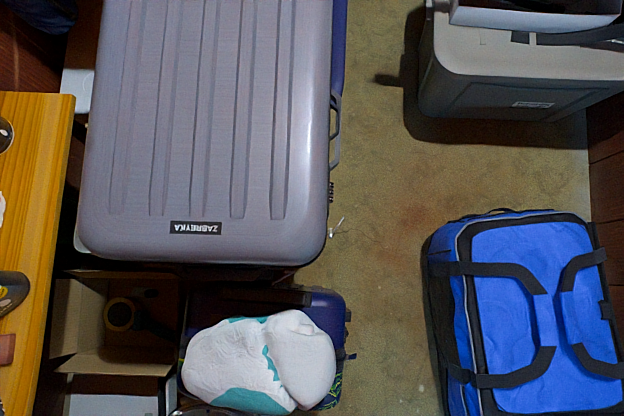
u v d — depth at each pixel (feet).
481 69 3.296
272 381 2.397
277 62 1.978
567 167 4.600
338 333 2.775
